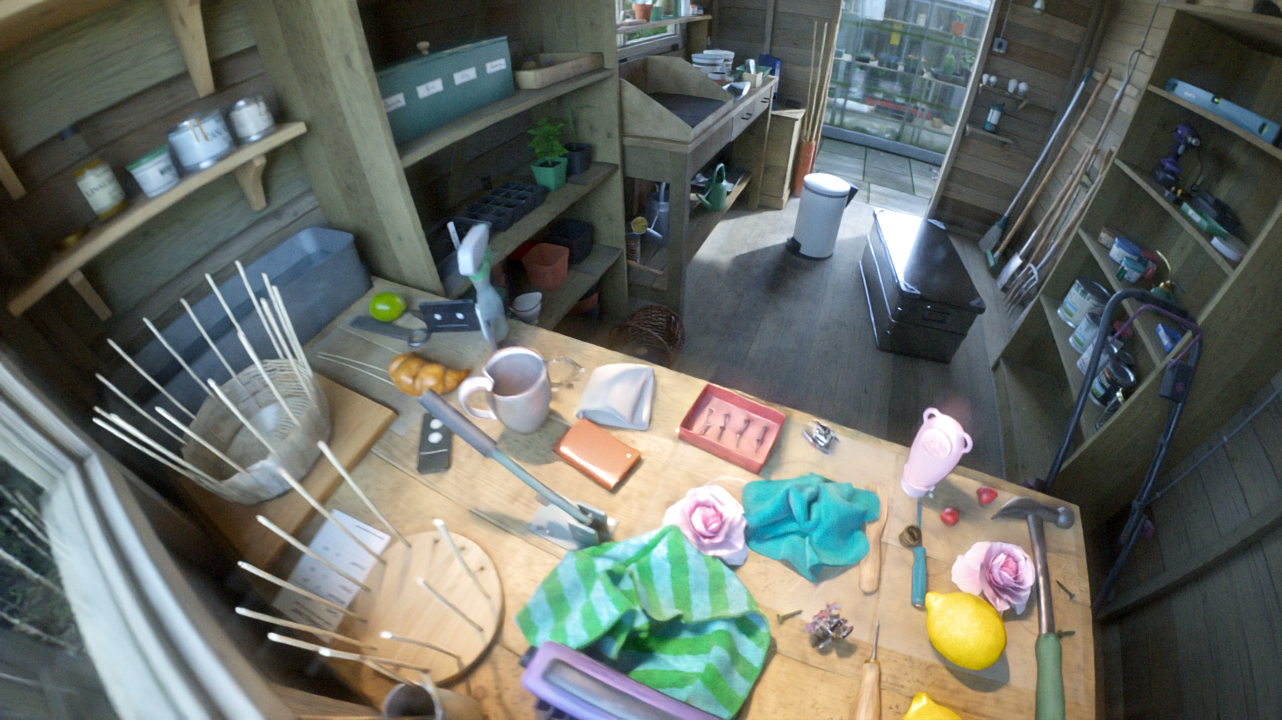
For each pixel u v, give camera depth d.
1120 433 0.929
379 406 0.627
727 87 1.834
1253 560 0.550
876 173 3.496
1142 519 0.704
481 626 0.423
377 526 0.513
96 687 0.721
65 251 0.394
